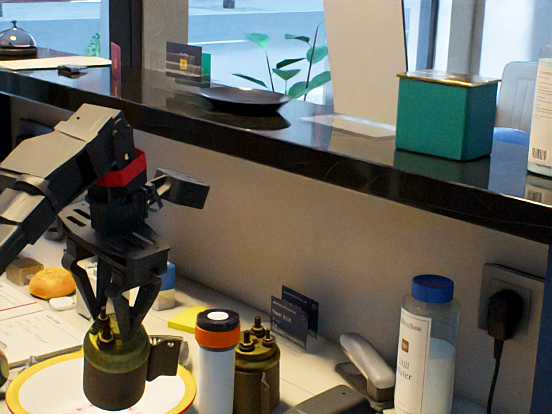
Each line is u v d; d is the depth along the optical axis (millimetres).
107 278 1013
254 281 1529
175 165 1630
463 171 1078
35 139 887
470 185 1017
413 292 1157
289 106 1445
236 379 1171
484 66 4873
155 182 977
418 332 1146
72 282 1554
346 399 1051
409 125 1159
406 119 1160
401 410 1184
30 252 1756
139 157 931
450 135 1125
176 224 1654
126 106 1441
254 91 1469
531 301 1137
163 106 1402
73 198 876
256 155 1249
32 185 836
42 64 1757
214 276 1601
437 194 1047
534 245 1148
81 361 1224
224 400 1075
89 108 914
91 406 1187
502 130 4278
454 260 1237
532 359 1175
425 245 1268
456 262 1236
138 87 1563
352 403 1046
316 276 1426
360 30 1280
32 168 855
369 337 1367
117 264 924
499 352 1160
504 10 4739
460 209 1028
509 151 1193
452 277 1244
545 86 1050
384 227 1314
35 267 1597
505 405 1215
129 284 930
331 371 1324
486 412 1226
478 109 1121
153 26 3525
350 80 1329
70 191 874
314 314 1378
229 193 1540
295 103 1473
